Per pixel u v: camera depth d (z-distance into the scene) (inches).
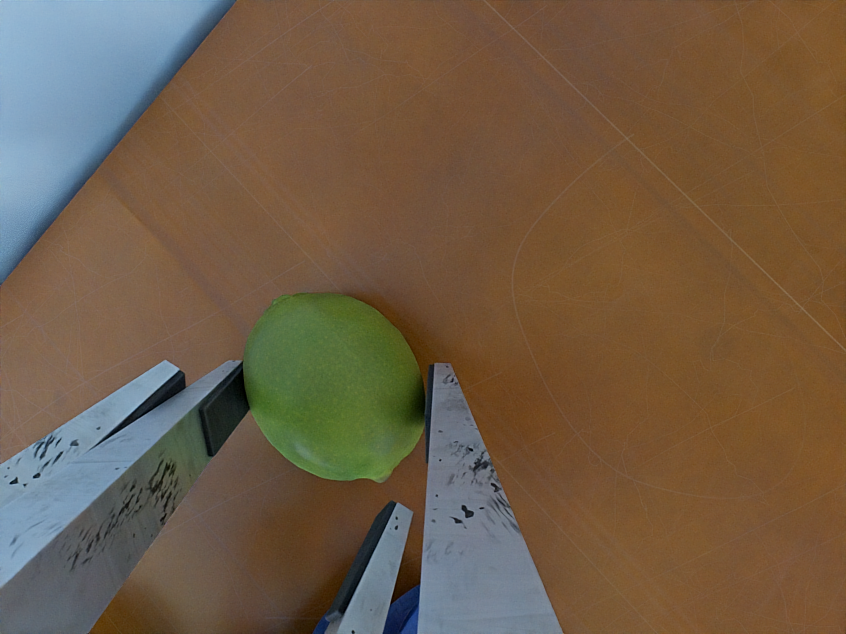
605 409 7.03
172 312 8.24
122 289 8.40
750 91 6.44
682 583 6.98
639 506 7.03
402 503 7.69
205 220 8.02
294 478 8.01
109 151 8.74
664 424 6.89
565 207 6.96
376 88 7.36
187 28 7.90
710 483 6.83
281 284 7.84
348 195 7.55
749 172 6.50
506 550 3.15
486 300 7.25
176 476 4.90
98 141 8.39
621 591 7.15
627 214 6.81
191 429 5.18
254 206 7.85
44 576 3.29
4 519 3.56
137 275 8.33
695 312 6.73
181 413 5.09
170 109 8.02
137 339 8.40
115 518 3.99
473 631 2.61
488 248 7.20
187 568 8.50
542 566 7.34
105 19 6.83
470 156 7.16
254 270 7.92
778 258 6.50
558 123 6.91
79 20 6.58
